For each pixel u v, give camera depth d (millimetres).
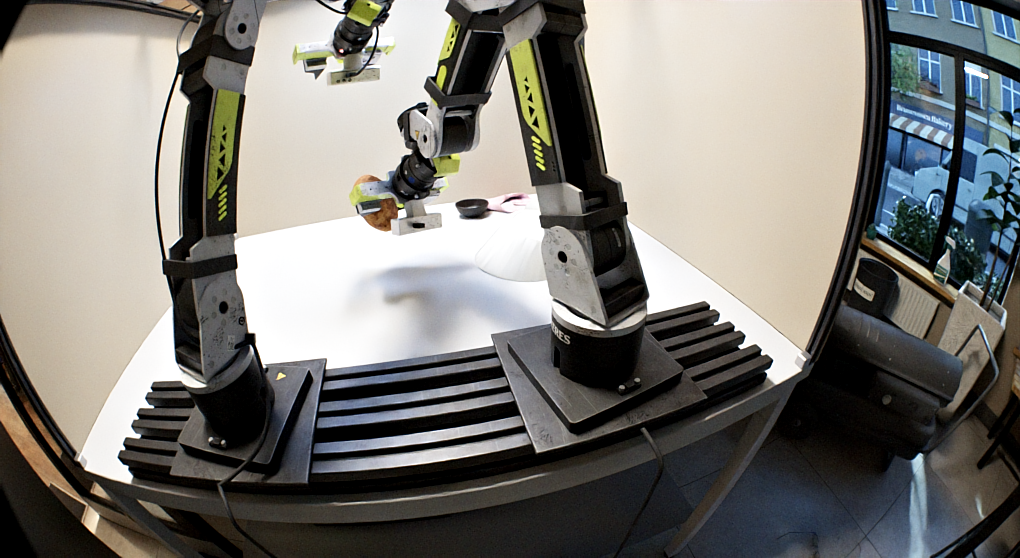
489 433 332
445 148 473
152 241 525
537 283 669
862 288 1454
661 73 688
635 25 721
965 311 740
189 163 245
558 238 335
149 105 458
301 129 883
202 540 548
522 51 291
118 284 394
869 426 843
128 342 404
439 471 314
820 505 788
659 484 813
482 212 976
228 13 195
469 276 696
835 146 352
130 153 419
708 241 663
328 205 1004
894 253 1464
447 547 674
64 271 233
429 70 922
